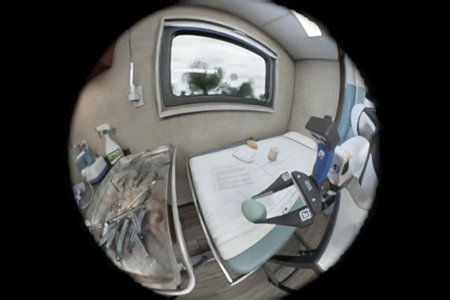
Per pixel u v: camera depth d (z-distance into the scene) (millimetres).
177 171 618
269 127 903
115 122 230
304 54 321
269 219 123
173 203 126
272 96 687
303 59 417
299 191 129
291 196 247
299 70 573
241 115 651
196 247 481
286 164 423
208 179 349
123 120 262
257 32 250
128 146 339
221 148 600
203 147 634
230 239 152
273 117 856
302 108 811
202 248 480
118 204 85
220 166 425
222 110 560
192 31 172
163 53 193
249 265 85
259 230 167
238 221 199
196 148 610
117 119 233
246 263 91
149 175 194
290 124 1076
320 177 88
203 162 453
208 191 295
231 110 590
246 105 624
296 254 268
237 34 233
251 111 676
